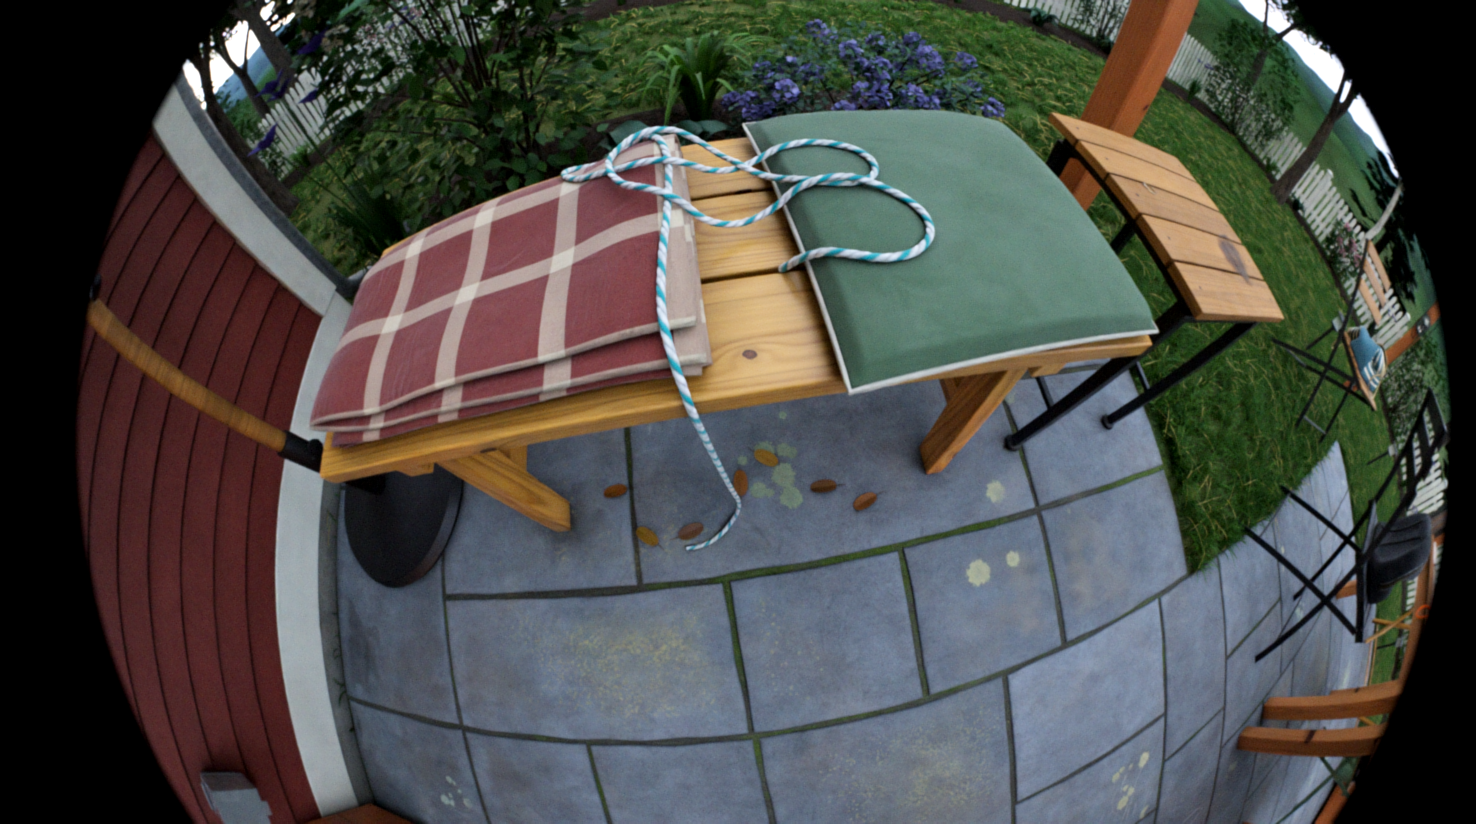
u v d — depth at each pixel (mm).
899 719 603
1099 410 783
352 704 568
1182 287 285
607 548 719
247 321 437
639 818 541
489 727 592
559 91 754
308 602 564
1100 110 503
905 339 285
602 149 1072
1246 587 591
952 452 663
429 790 516
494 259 343
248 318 439
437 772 538
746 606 681
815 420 790
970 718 593
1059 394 798
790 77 698
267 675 351
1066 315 290
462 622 665
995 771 547
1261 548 618
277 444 401
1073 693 585
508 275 332
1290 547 595
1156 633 601
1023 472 744
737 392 317
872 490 744
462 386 294
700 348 297
